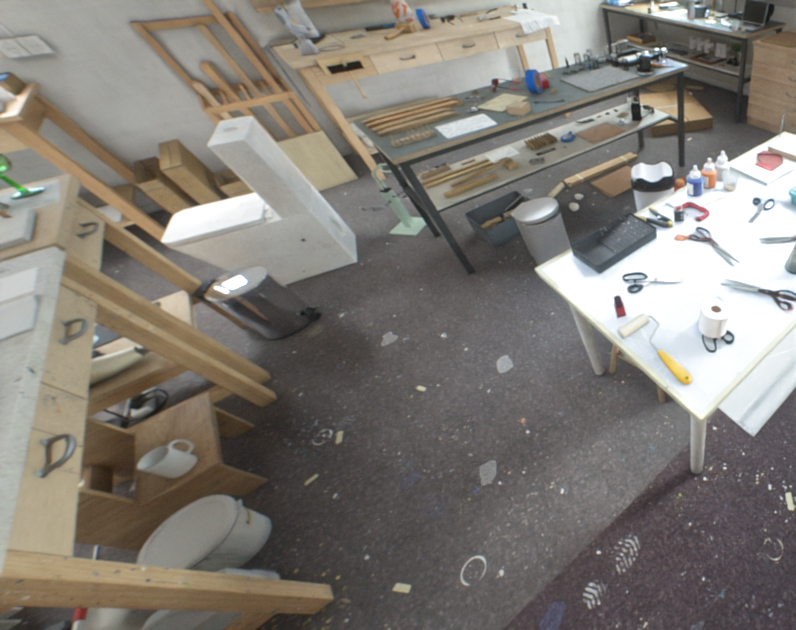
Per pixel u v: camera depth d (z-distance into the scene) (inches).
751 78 138.82
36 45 85.30
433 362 73.73
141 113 100.51
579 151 101.01
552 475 59.06
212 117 97.28
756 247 53.85
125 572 31.18
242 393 63.87
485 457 61.02
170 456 48.61
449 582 49.79
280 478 58.93
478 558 51.61
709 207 60.98
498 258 95.30
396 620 47.17
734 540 52.90
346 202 113.56
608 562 51.20
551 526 54.22
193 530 47.57
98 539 47.10
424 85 141.03
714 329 40.84
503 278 90.20
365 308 83.68
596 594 48.84
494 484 58.18
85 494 44.05
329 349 76.00
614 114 118.30
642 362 40.38
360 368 72.85
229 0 101.28
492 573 50.44
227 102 99.56
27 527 27.90
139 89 98.44
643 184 91.65
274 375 71.85
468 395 68.74
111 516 46.85
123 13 91.54
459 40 118.11
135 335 51.41
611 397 68.34
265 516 54.81
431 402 67.81
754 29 131.22
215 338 78.06
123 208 89.54
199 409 56.64
